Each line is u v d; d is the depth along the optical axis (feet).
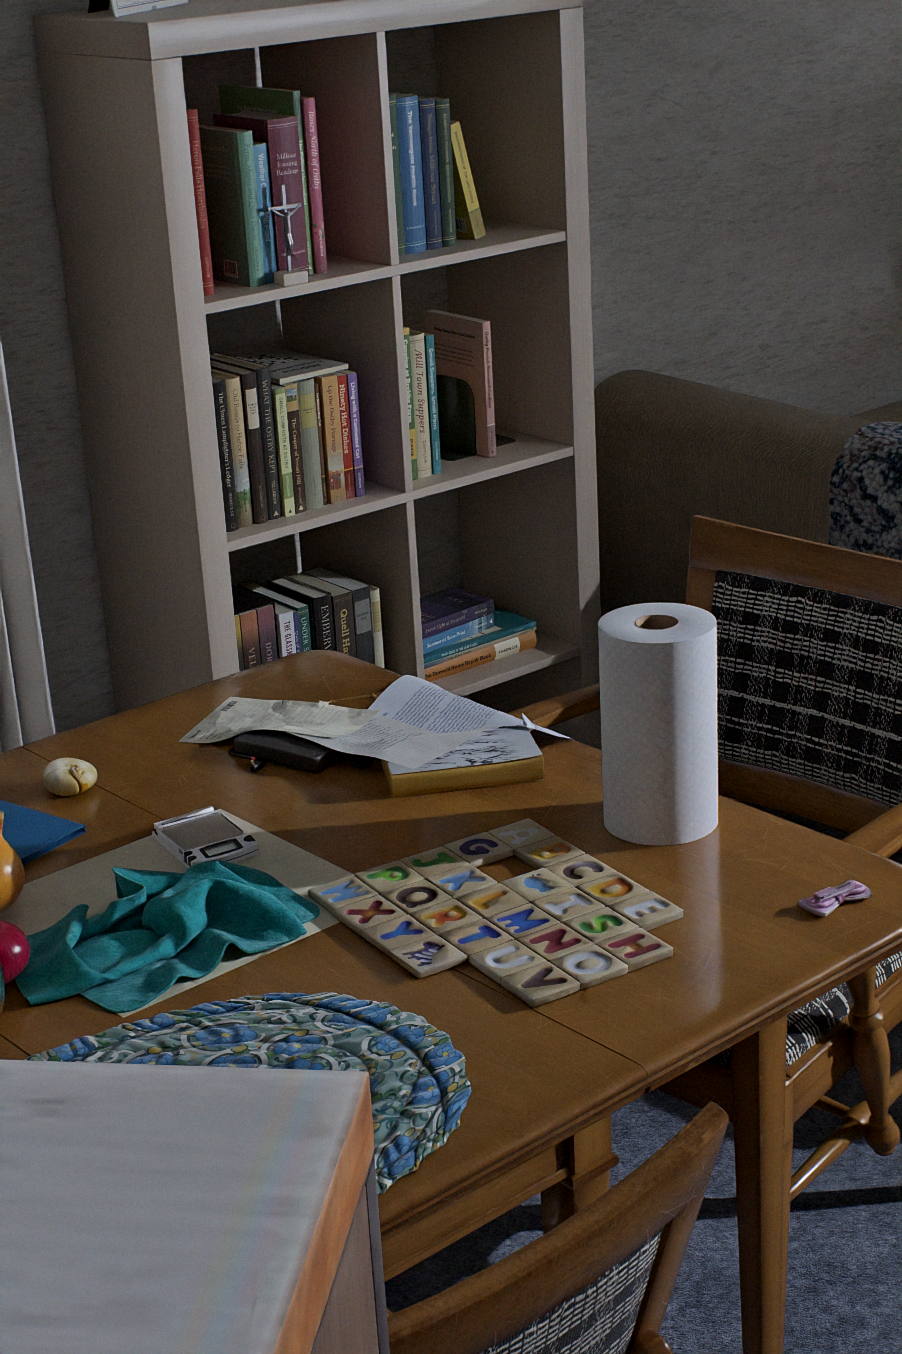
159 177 10.010
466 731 8.370
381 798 8.061
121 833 7.896
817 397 14.883
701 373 14.115
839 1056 8.393
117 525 11.250
